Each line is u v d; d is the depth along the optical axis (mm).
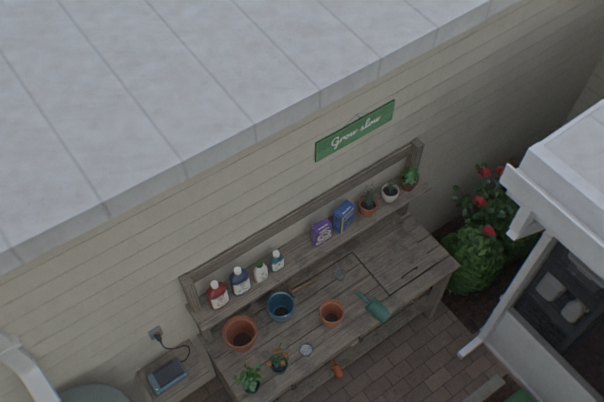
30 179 2125
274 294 3686
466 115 3796
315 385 4157
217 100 2332
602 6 3852
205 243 3005
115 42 2502
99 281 2705
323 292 3857
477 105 3794
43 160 2170
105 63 2436
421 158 3866
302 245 3541
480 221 4599
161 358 3606
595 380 4436
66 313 2736
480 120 3978
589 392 3768
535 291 3922
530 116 4484
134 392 3762
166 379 3486
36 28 2541
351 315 3771
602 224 2324
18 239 1994
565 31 3783
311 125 2830
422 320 4671
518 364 4338
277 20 2583
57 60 2442
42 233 2015
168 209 2624
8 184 2113
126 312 3035
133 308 3047
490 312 4711
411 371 4455
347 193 3579
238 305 3333
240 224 3076
